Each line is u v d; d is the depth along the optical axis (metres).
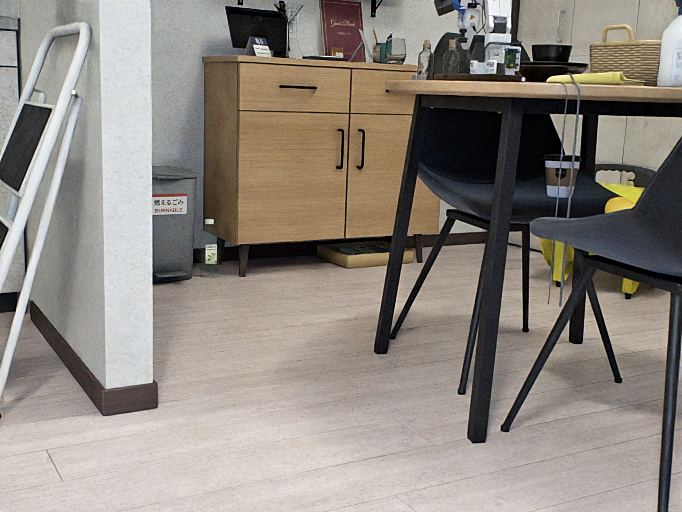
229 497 1.466
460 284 3.188
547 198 2.045
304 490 1.502
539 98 1.694
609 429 1.838
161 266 3.021
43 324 2.325
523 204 1.990
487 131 2.385
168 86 3.214
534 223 1.671
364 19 3.570
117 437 1.698
